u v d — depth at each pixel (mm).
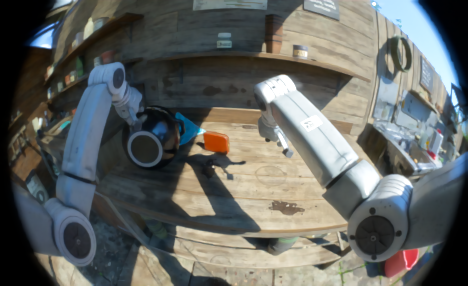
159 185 514
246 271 858
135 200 437
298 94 249
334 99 845
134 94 318
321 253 688
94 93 171
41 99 682
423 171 426
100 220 985
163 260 858
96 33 506
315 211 434
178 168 600
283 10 610
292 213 433
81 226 107
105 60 678
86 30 497
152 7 605
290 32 680
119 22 535
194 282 748
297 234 439
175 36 734
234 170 607
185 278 765
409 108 775
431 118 690
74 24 467
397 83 719
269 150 730
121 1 519
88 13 467
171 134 508
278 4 591
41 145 608
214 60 810
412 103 737
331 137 195
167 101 962
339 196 164
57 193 99
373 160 1139
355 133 938
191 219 411
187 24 694
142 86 878
